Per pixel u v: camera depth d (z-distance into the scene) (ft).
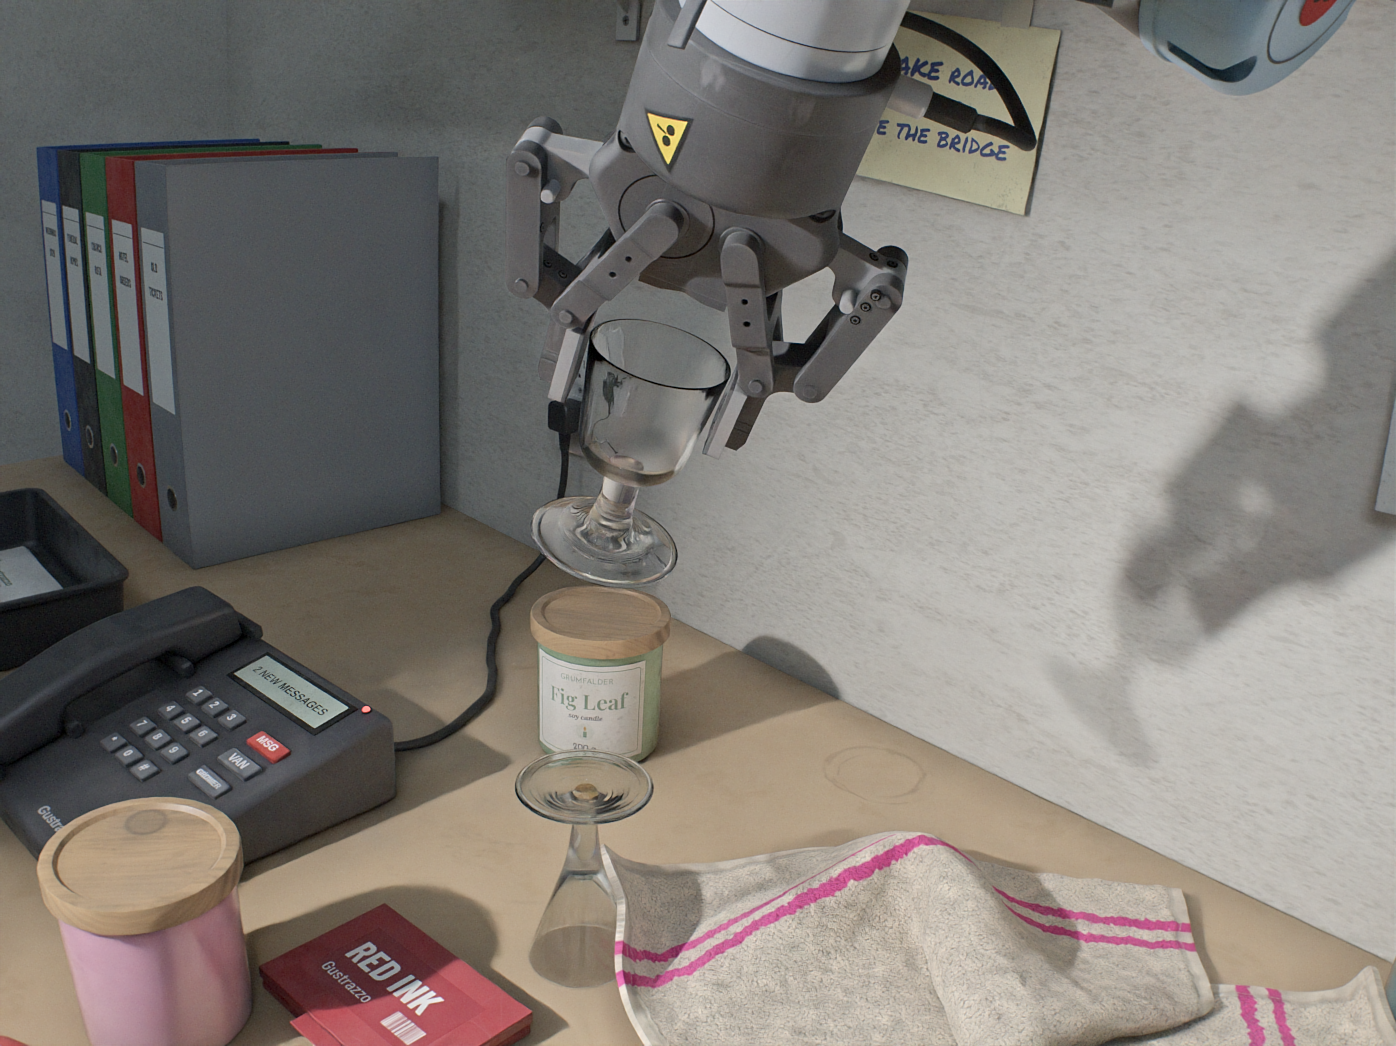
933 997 1.849
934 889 1.946
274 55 4.317
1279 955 1.973
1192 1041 1.754
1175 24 0.763
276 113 4.383
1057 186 2.178
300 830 2.141
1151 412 2.134
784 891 2.024
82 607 2.769
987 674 2.519
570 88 3.123
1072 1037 1.668
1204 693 2.158
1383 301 1.793
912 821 2.352
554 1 3.102
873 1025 1.786
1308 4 0.749
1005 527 2.417
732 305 1.322
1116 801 2.341
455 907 2.030
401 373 3.615
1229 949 1.991
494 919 2.007
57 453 4.618
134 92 4.416
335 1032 1.666
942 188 2.339
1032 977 1.764
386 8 3.699
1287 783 2.065
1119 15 0.813
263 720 2.251
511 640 3.029
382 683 2.775
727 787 2.442
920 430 2.525
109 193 3.307
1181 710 2.200
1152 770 2.268
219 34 4.572
